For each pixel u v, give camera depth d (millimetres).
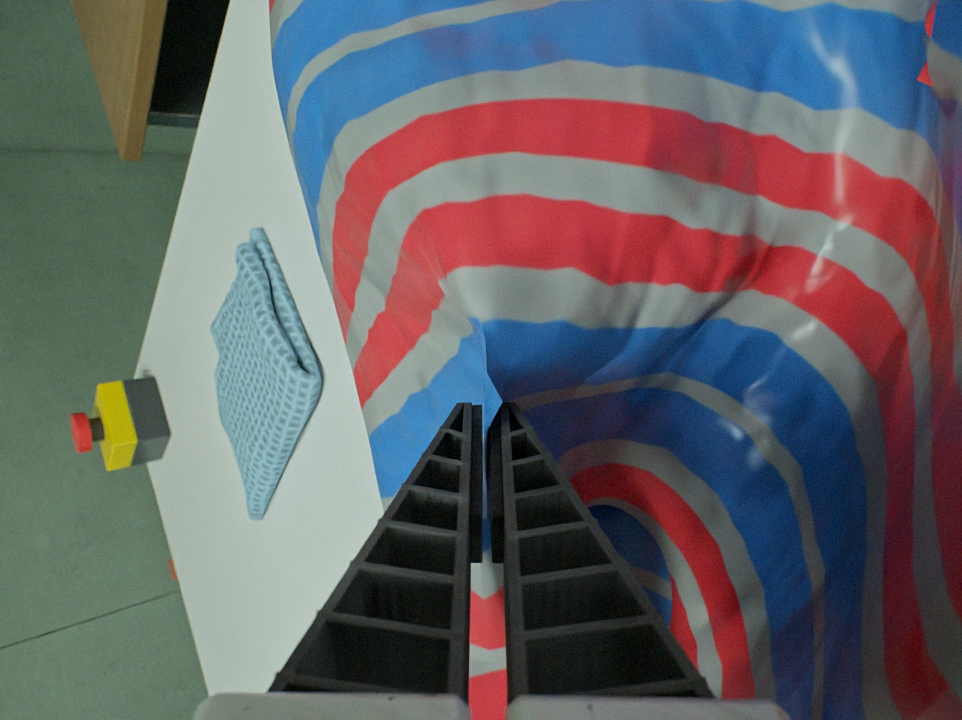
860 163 158
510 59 145
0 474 1287
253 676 605
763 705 70
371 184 148
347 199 162
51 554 1263
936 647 94
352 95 158
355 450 389
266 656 569
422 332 183
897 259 154
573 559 105
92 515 1323
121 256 1611
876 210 158
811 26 156
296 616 501
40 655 1185
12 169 1592
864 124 156
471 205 128
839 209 163
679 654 80
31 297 1470
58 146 1659
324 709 70
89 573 1275
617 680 90
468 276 124
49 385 1401
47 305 1477
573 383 155
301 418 416
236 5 429
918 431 124
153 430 702
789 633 165
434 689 89
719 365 186
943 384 111
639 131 139
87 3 949
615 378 167
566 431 178
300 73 177
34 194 1587
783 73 156
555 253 129
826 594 151
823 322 171
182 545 743
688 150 143
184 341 627
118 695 1208
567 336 134
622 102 140
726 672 188
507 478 114
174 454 715
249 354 446
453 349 178
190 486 683
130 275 1598
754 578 187
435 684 88
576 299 132
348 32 168
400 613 98
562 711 69
